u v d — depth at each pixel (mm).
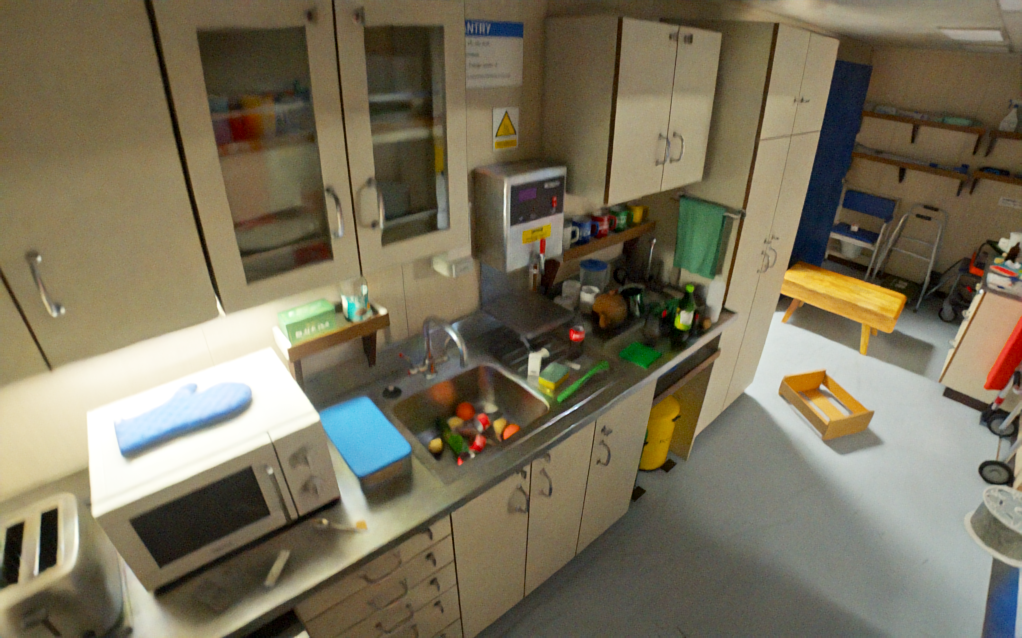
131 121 687
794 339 3516
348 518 1107
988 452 2413
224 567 965
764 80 1658
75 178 663
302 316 1271
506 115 1575
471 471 1256
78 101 632
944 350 3368
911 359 3263
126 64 655
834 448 2498
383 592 1149
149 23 654
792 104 1854
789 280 3560
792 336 3555
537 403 1542
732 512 2155
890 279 4273
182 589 911
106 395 1066
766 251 2217
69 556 769
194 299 854
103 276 736
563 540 1744
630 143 1546
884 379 3052
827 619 1667
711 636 1642
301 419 1027
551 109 1635
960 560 1849
